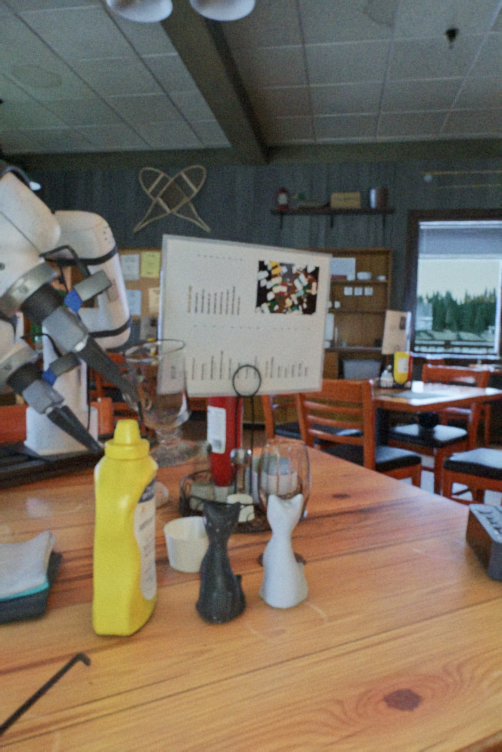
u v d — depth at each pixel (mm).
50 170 6138
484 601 556
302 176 5670
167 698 398
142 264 6024
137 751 347
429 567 635
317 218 5674
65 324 592
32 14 3410
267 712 386
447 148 5399
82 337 593
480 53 3746
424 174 5461
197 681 418
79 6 3321
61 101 4708
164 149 5894
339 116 4887
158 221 5975
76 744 352
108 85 4377
